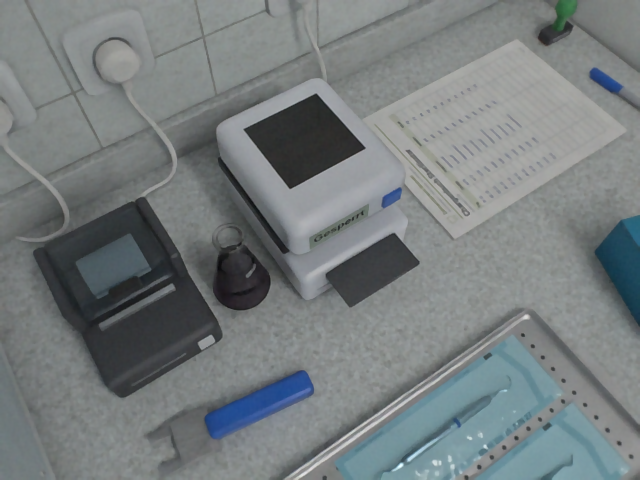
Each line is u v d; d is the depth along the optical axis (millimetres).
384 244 605
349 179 553
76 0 520
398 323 622
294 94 608
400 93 792
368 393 584
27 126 587
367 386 587
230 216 691
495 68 811
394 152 735
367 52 795
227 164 609
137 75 609
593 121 761
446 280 648
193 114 694
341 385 588
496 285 645
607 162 732
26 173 630
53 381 590
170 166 729
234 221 688
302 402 579
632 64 823
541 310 630
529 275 651
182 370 596
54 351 606
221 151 603
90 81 581
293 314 627
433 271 654
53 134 613
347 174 556
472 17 871
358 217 570
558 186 713
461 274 652
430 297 638
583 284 646
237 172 587
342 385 588
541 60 819
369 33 768
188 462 538
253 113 595
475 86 793
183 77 657
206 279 649
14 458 453
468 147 739
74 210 695
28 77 548
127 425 568
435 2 800
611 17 814
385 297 638
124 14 548
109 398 581
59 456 553
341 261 597
